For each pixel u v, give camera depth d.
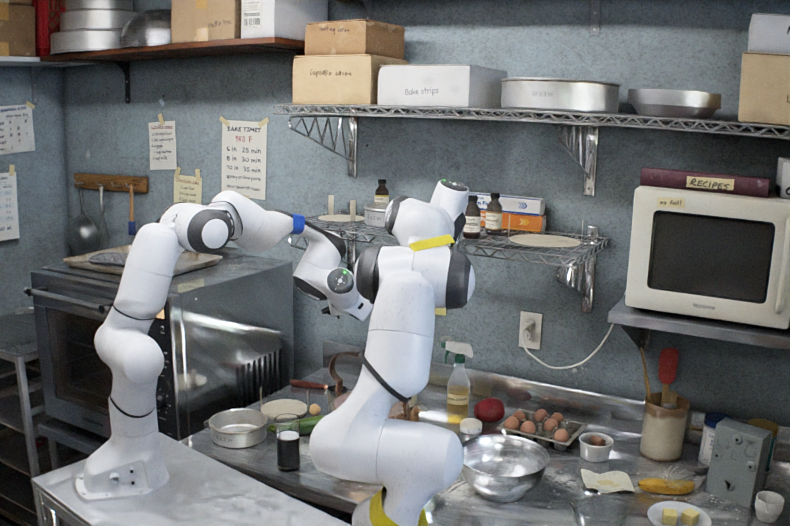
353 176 2.435
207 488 1.692
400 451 1.134
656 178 1.635
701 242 1.583
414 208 1.365
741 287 1.561
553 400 2.217
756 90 1.540
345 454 1.151
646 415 1.945
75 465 1.758
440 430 1.162
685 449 2.005
